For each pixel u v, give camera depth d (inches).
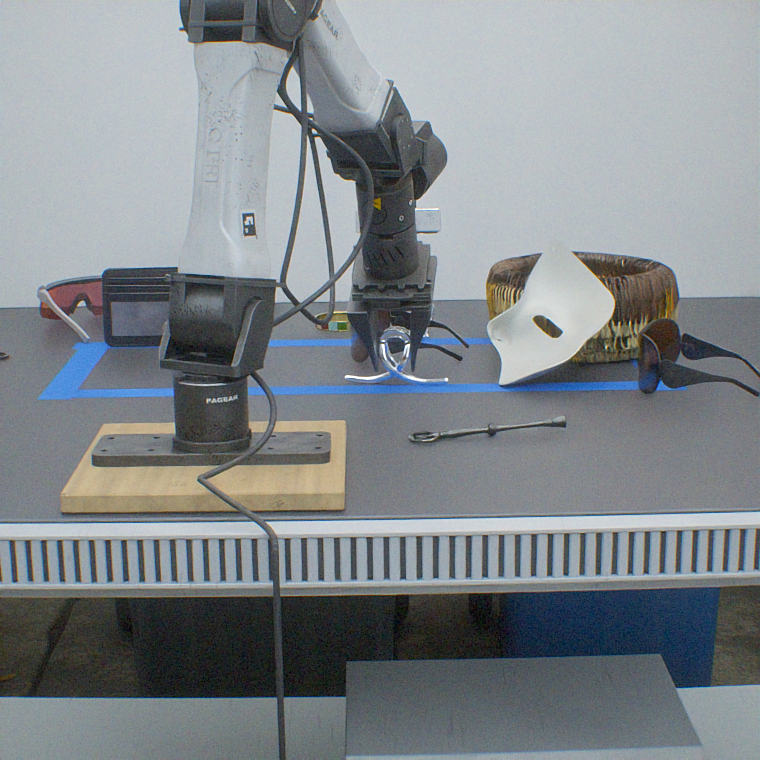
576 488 50.81
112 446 52.50
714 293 84.74
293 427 56.25
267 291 52.49
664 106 82.44
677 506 48.73
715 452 54.68
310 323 78.78
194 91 81.99
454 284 84.48
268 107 52.02
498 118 82.50
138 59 81.57
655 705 65.51
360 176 60.90
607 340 68.30
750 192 83.51
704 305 82.48
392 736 63.18
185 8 51.43
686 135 82.79
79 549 47.26
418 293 62.68
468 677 68.86
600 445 55.84
